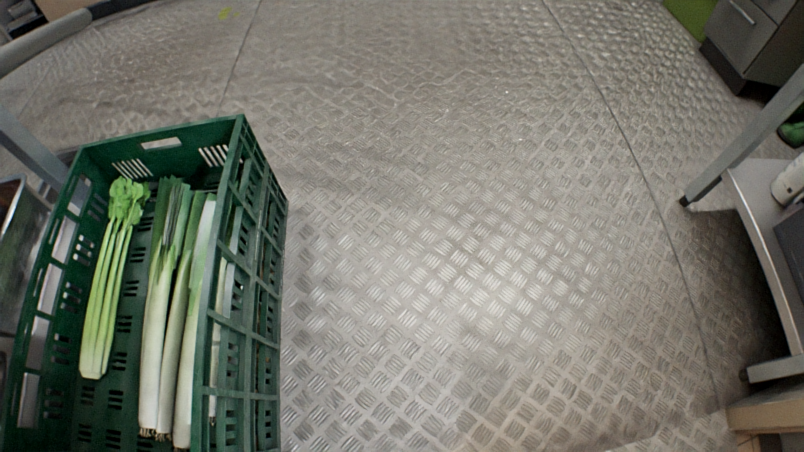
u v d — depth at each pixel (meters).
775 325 0.684
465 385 0.658
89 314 0.500
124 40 1.279
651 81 1.112
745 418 0.535
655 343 0.685
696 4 1.234
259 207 0.639
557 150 0.933
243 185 0.581
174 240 0.576
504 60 1.116
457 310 0.730
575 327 0.709
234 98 1.030
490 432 0.615
